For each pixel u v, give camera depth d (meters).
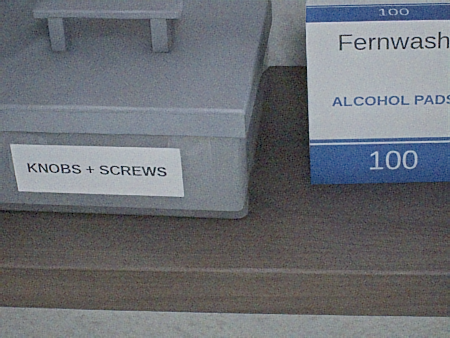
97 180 0.703
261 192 0.727
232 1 0.759
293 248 0.685
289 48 0.831
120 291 0.690
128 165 0.695
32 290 0.696
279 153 0.756
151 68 0.703
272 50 0.833
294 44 0.829
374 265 0.670
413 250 0.678
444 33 0.672
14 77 0.704
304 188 0.727
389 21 0.670
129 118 0.676
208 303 0.689
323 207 0.712
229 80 0.688
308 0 0.692
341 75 0.689
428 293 0.671
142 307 0.695
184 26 0.738
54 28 0.715
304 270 0.671
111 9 0.704
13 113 0.684
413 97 0.694
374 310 0.681
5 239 0.706
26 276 0.691
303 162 0.747
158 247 0.693
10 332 0.993
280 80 0.820
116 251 0.692
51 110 0.680
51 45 0.721
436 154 0.714
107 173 0.700
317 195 0.721
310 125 0.707
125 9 0.703
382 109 0.700
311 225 0.700
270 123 0.782
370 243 0.685
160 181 0.698
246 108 0.669
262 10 0.748
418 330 0.952
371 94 0.695
